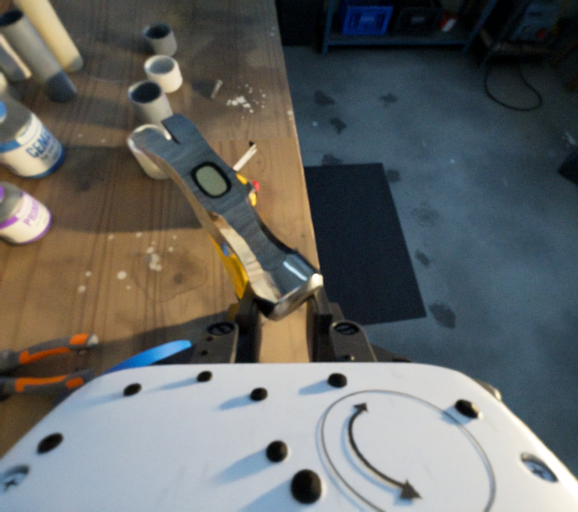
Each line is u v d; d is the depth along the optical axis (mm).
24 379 363
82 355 397
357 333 101
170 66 590
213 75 619
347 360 86
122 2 690
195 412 55
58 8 666
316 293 129
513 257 1536
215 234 141
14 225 409
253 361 115
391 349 1310
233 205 122
